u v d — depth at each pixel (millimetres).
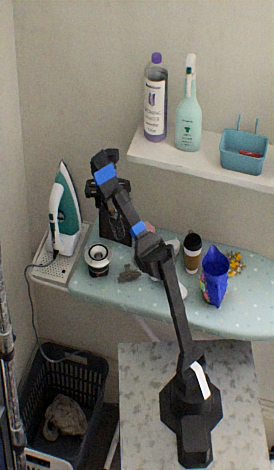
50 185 3025
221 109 2640
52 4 2631
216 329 2611
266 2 2403
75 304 3304
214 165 2570
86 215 3045
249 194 2774
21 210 3055
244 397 2528
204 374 2452
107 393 3490
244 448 2399
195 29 2522
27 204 3108
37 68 2777
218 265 2683
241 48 2507
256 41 2479
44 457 3034
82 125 2842
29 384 3300
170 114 2709
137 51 2625
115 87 2721
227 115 2644
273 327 2608
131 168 2872
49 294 3321
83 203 3020
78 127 2851
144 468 2353
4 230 2910
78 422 3380
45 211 3098
